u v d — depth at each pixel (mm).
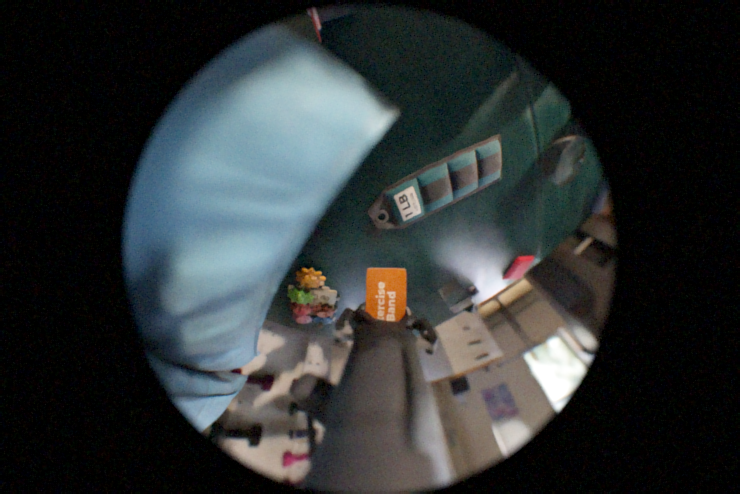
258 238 51
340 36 97
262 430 324
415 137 185
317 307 406
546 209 289
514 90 132
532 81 117
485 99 146
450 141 189
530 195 259
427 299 490
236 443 258
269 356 596
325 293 377
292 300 371
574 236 520
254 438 285
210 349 72
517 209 283
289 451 347
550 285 599
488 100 147
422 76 132
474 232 315
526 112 150
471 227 304
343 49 107
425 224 286
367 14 82
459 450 1293
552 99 128
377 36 100
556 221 326
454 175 214
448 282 437
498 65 113
